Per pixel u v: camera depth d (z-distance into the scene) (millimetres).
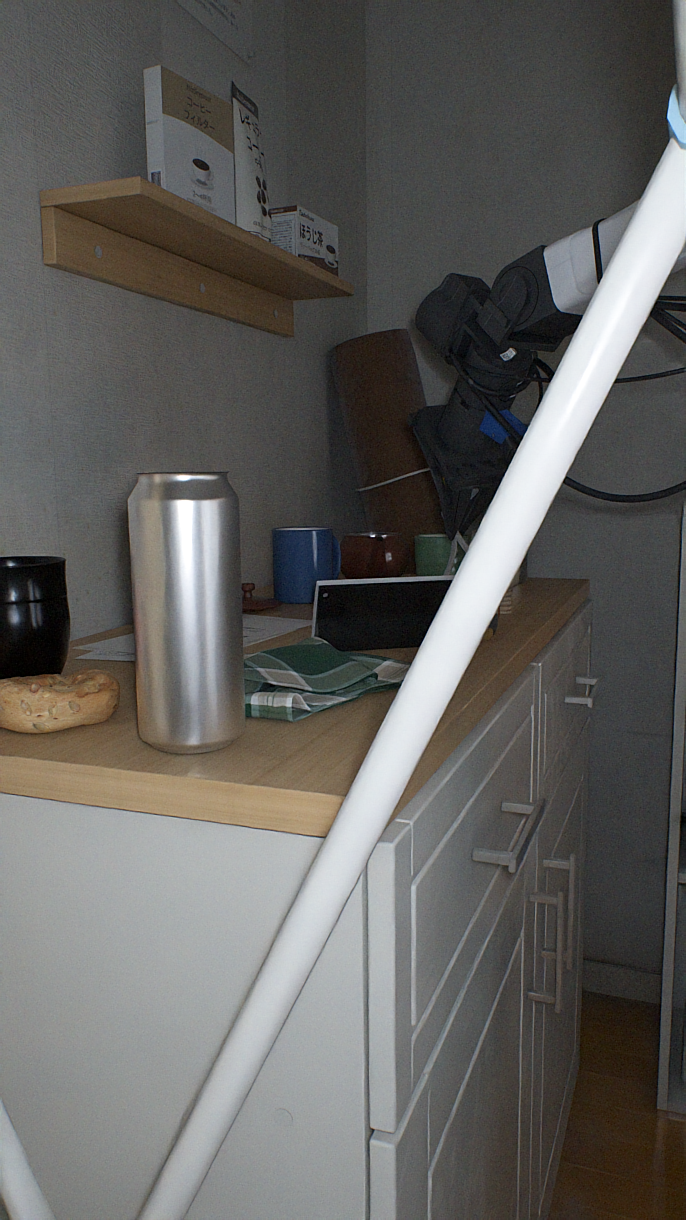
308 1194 549
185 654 548
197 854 541
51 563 730
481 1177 770
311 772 530
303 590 1177
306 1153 545
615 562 1708
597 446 1689
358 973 515
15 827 587
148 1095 581
